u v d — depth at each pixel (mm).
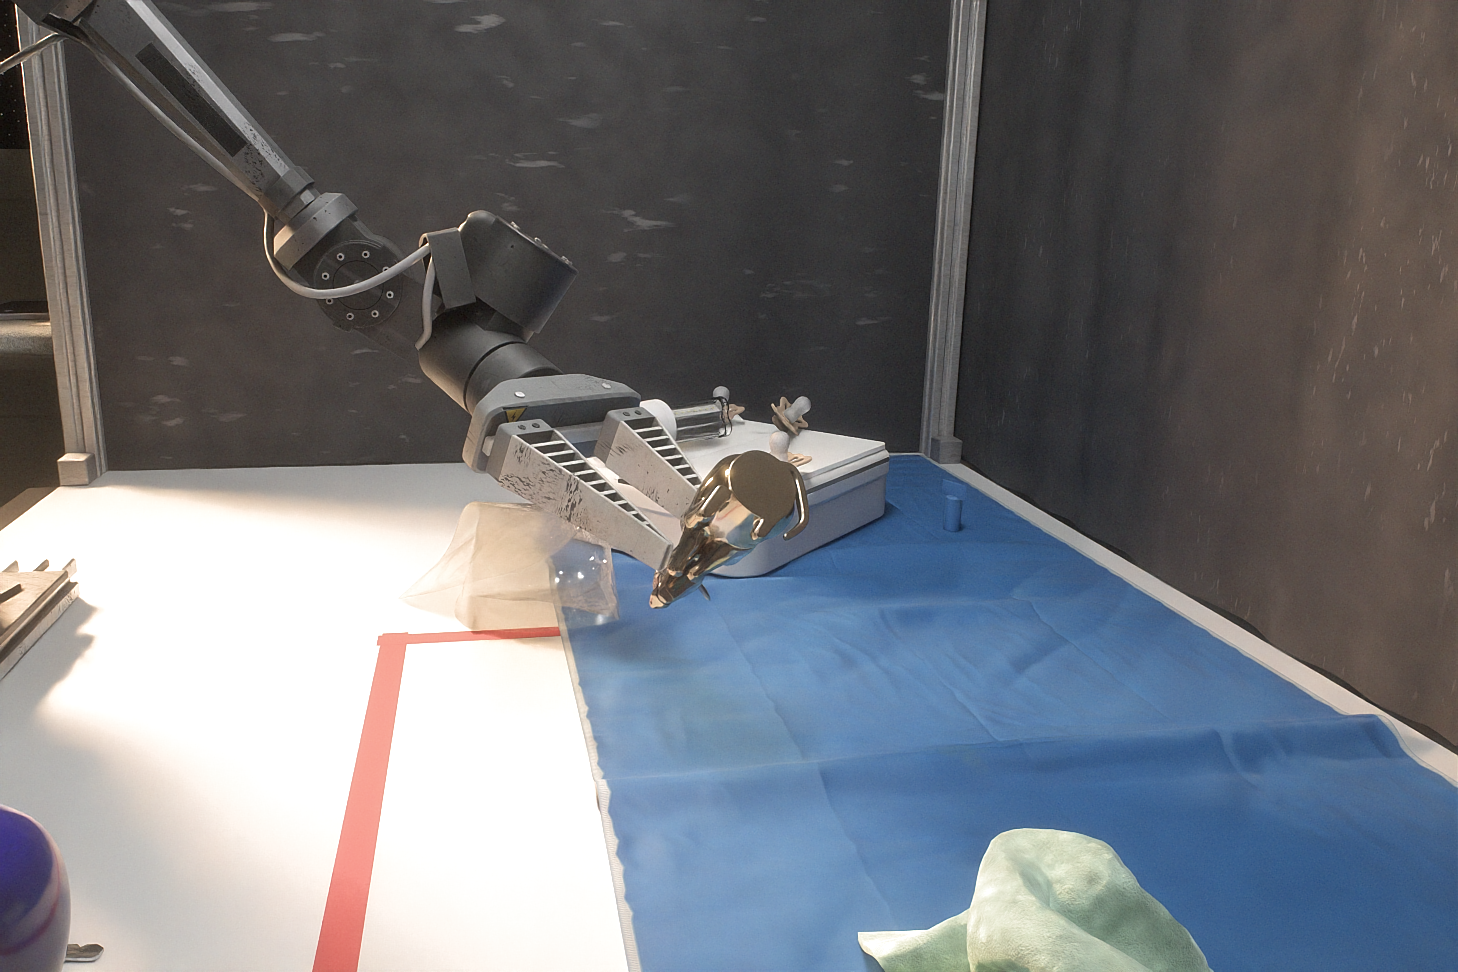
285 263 668
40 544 929
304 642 750
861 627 799
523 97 1164
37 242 1535
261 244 1145
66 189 1062
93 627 763
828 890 499
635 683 702
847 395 1316
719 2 1173
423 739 625
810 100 1226
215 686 681
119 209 1104
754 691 695
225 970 437
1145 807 573
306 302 1166
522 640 764
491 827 542
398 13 1116
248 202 1133
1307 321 759
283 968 439
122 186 1099
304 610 805
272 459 1203
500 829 540
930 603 849
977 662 747
